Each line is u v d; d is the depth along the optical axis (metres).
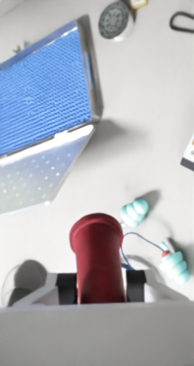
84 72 0.549
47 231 0.601
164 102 0.496
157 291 0.176
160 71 0.501
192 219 0.467
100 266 0.213
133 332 0.133
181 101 0.482
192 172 0.470
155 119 0.502
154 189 0.498
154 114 0.503
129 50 0.530
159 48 0.503
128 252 0.516
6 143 0.661
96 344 0.128
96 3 0.566
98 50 0.560
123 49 0.535
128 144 0.524
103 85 0.552
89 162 0.560
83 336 0.132
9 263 0.646
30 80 0.635
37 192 0.472
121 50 0.537
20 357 0.123
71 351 0.125
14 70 0.658
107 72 0.549
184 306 0.147
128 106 0.526
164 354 0.122
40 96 0.614
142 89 0.515
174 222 0.480
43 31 0.626
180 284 0.472
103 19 0.541
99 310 0.147
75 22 0.571
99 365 0.118
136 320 0.140
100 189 0.547
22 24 0.655
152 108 0.505
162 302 0.152
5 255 0.653
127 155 0.524
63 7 0.603
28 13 0.648
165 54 0.498
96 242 0.230
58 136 0.574
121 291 0.205
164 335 0.131
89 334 0.133
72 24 0.575
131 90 0.525
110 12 0.534
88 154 0.562
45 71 0.616
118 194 0.529
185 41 0.483
